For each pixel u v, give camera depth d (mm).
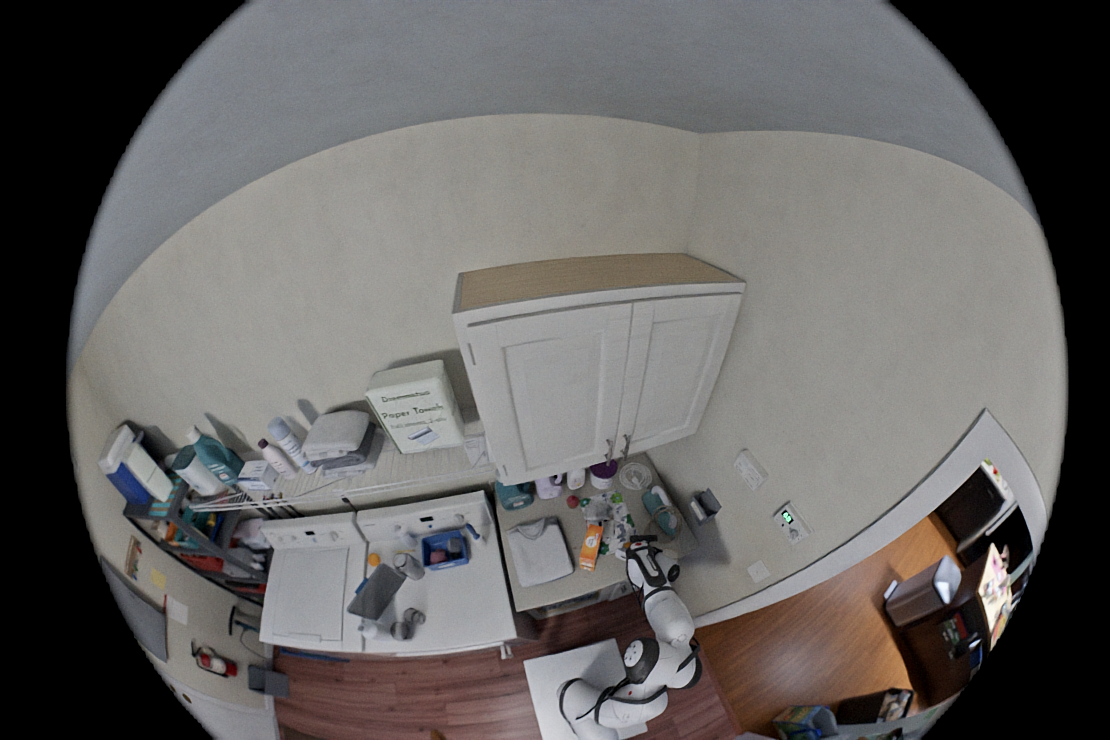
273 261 520
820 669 955
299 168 418
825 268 456
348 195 517
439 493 1331
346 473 765
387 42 137
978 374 175
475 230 692
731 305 688
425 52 181
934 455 266
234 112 102
